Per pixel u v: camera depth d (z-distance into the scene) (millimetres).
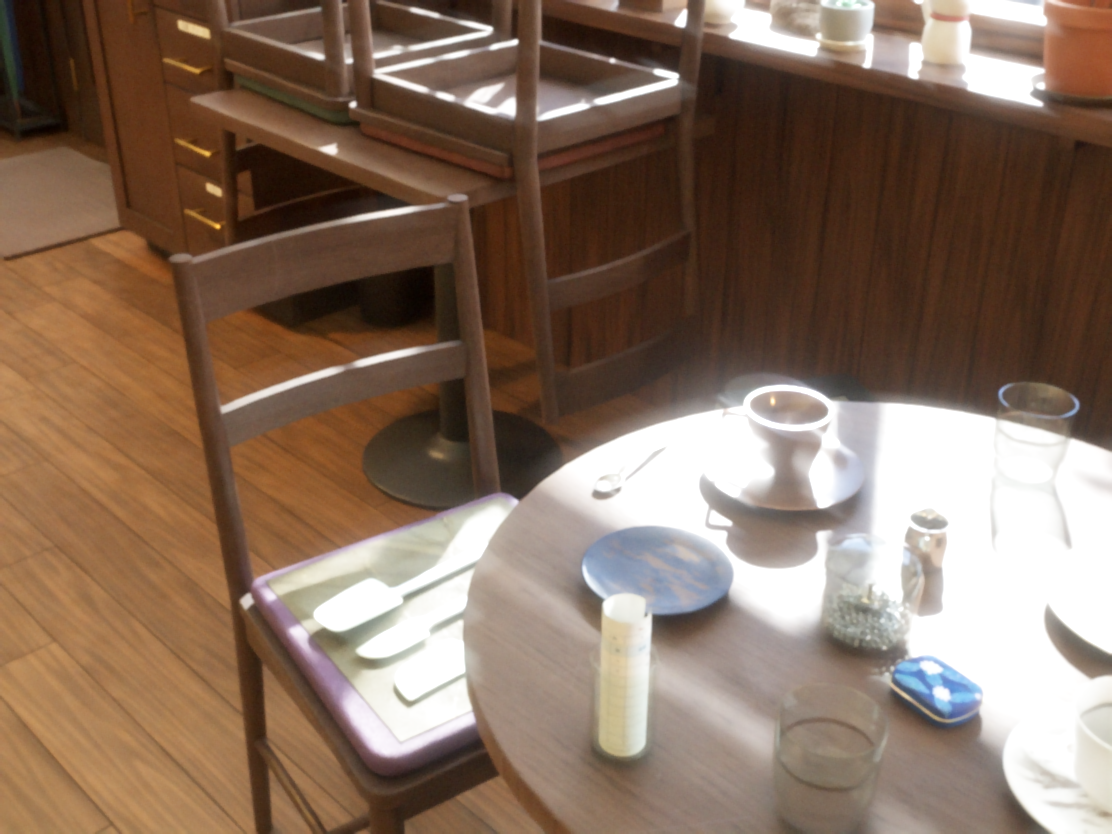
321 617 1409
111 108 3291
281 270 1468
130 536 2351
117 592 2205
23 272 3406
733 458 1211
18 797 1797
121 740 1895
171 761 1859
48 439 2652
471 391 1635
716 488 1181
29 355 2984
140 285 3337
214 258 1403
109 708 1955
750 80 2318
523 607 1026
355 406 2781
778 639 993
